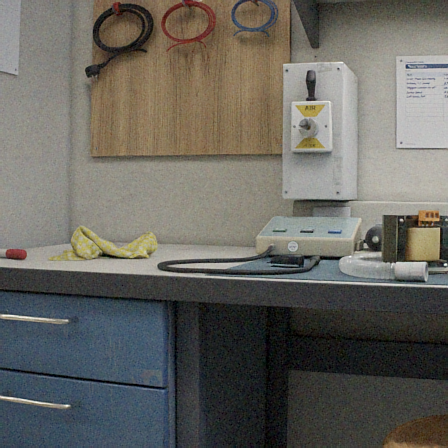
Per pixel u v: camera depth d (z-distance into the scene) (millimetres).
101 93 1881
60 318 1162
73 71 1923
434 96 1630
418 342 1623
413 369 1617
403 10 1647
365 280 1056
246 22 1751
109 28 1867
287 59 1724
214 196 1812
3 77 1638
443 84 1622
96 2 1877
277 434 1714
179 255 1499
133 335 1156
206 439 1205
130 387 1163
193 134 1806
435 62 1626
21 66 1704
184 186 1836
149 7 1830
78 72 1919
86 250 1395
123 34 1855
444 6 1617
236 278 1091
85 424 1192
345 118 1528
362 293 1028
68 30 1900
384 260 1169
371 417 1712
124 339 1162
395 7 1653
